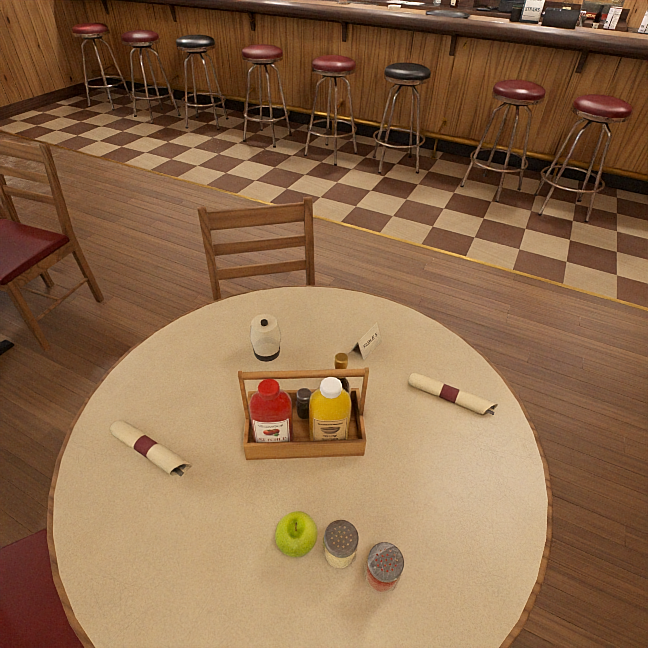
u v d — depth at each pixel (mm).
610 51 2865
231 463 902
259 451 887
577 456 1776
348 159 3937
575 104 2850
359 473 892
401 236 2992
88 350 2153
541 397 1996
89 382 2006
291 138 4287
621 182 3584
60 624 928
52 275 2593
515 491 869
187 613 704
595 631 1327
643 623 1343
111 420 972
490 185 3611
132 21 4791
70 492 848
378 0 5309
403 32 3666
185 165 3776
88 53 5161
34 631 918
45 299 2430
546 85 3432
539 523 823
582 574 1448
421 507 842
